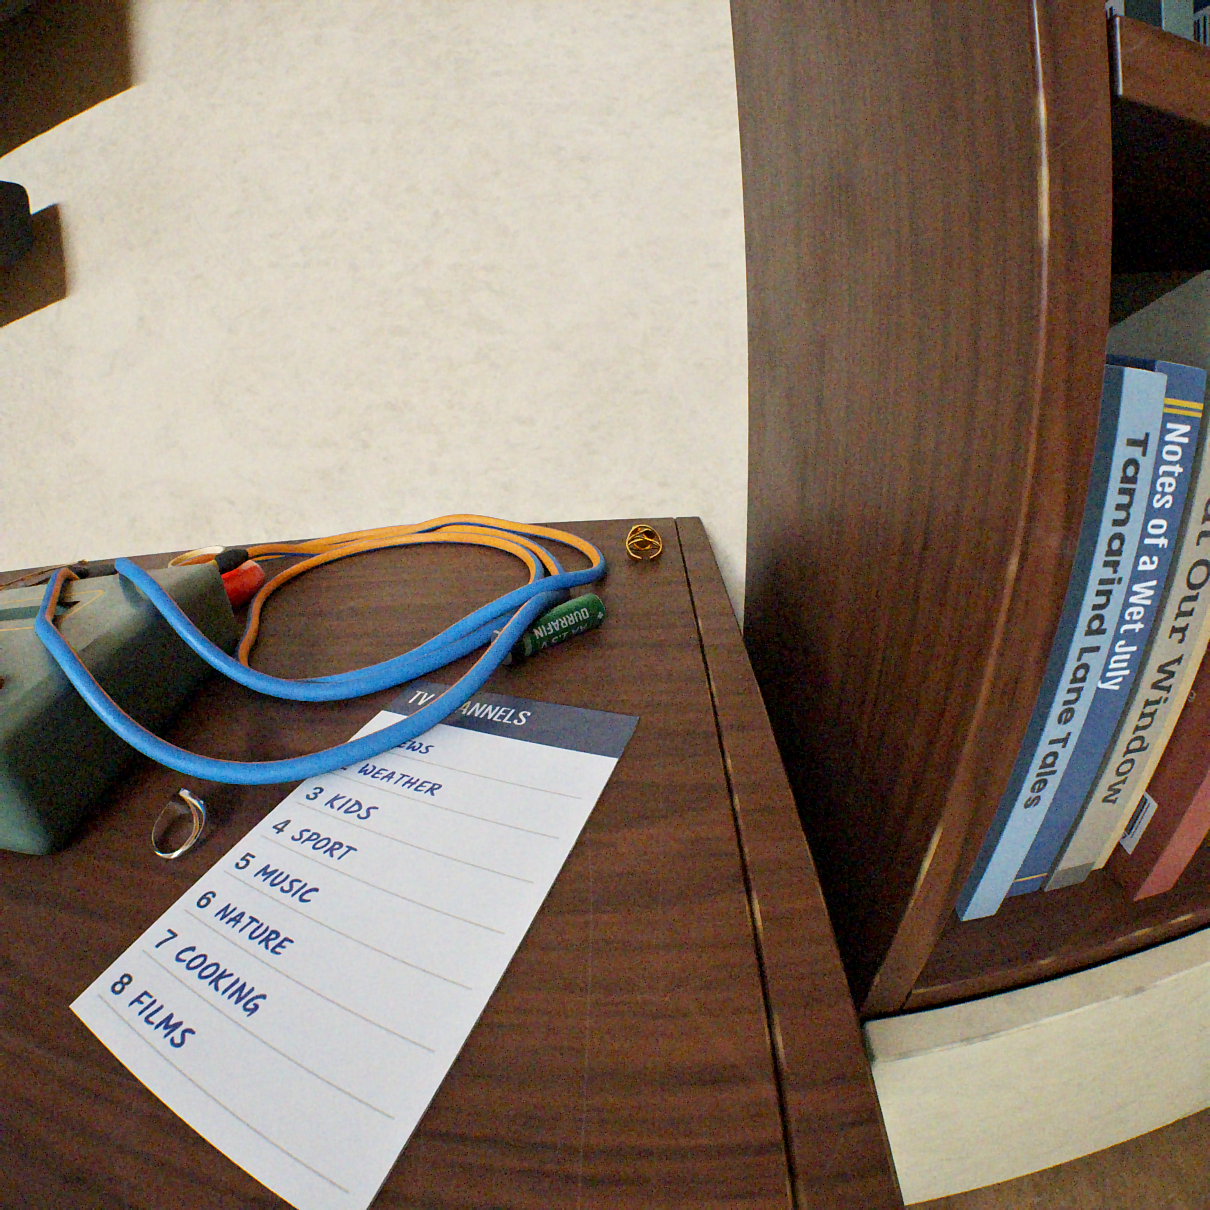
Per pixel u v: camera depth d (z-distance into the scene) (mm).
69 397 370
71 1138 61
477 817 153
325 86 283
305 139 299
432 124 300
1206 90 58
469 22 268
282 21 259
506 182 318
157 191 306
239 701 211
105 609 186
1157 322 127
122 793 156
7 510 414
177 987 96
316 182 313
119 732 140
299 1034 91
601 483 400
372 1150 72
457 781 167
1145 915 168
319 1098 79
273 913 119
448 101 293
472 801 159
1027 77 66
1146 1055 186
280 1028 92
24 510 414
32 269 321
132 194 305
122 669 166
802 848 138
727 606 270
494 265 341
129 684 169
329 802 158
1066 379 86
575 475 399
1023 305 86
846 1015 95
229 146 297
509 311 354
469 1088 86
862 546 186
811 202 195
